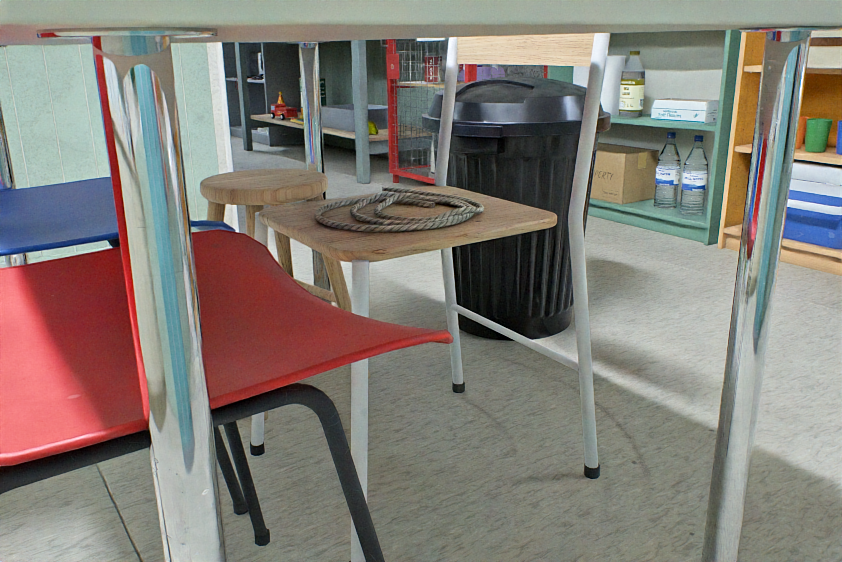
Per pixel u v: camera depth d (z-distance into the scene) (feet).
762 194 2.431
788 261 7.953
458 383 5.110
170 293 1.371
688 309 6.648
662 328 6.220
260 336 2.188
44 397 1.855
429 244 3.232
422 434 4.595
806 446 4.388
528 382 5.274
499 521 3.748
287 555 3.524
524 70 11.872
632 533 3.639
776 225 2.450
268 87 17.560
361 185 12.785
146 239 1.331
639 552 3.503
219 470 4.241
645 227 9.492
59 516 3.847
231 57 19.729
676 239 8.986
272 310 2.431
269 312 2.414
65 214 3.933
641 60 9.927
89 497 4.006
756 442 4.440
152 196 1.312
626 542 3.575
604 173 9.901
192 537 1.528
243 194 4.570
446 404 4.972
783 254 7.986
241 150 17.368
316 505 3.903
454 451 4.398
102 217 3.853
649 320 6.402
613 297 6.992
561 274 5.886
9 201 4.092
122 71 1.242
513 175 5.466
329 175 13.823
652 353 5.727
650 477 4.103
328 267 5.092
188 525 1.517
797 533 3.619
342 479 2.164
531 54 3.924
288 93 17.870
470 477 4.132
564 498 3.927
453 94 4.433
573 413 4.823
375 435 4.593
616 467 4.205
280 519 3.793
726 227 8.483
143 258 1.342
